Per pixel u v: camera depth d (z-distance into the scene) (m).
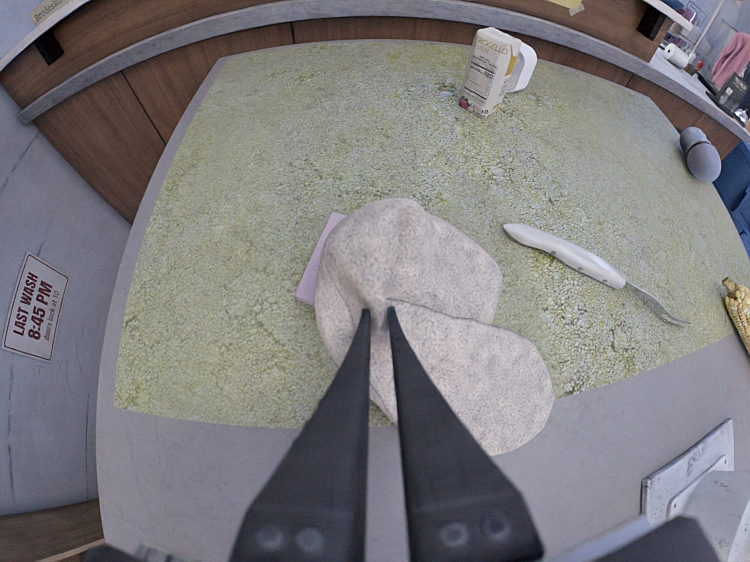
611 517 0.137
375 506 0.157
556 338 0.200
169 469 0.158
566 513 0.145
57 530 0.287
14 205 0.418
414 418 0.063
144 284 0.215
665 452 0.153
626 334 0.199
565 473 0.159
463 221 0.240
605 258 0.229
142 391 0.178
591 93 0.365
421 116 0.298
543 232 0.219
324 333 0.158
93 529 0.380
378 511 0.155
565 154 0.285
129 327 0.199
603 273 0.206
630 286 0.206
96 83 0.424
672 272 0.225
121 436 0.163
